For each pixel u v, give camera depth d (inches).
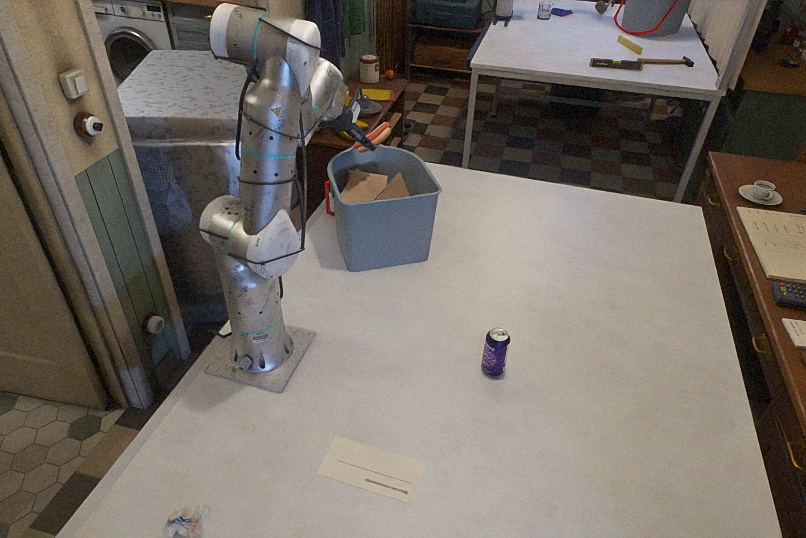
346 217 62.85
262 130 41.15
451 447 49.59
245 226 44.89
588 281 68.64
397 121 150.08
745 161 91.12
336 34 119.88
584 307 64.85
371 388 54.46
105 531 42.94
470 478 47.31
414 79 200.90
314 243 72.91
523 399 54.05
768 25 128.42
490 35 125.32
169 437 49.48
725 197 81.92
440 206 81.10
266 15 39.79
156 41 150.36
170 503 44.78
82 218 66.24
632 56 116.59
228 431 50.14
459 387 54.93
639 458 49.43
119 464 47.45
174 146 79.16
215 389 53.76
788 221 76.40
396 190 70.78
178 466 47.32
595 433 51.30
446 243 73.91
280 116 40.94
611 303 65.56
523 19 136.66
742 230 75.10
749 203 80.71
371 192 71.87
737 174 87.53
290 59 39.72
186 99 82.17
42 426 82.77
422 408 52.79
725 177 86.64
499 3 133.33
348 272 68.43
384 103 135.86
